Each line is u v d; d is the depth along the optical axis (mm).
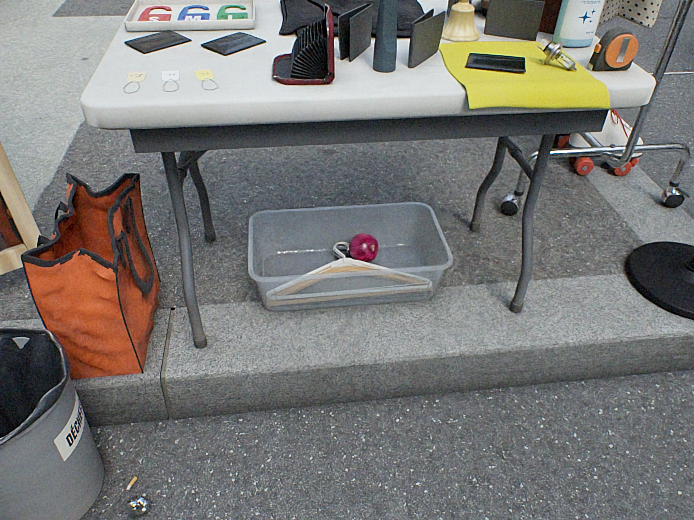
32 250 1012
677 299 1407
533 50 1052
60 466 995
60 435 968
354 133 968
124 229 1211
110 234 1085
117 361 1198
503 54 1033
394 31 932
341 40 979
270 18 1176
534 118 994
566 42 1059
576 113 999
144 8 1203
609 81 945
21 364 1074
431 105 908
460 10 1065
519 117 989
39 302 1053
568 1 1022
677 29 1326
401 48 1051
